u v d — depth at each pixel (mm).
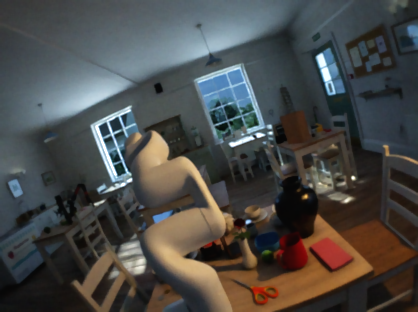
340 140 2226
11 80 1987
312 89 4535
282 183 823
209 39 3609
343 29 2662
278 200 802
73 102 3940
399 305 833
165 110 4959
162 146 592
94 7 1618
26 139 4425
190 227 387
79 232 3053
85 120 5031
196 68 4765
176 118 4978
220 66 4745
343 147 2240
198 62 4701
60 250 3803
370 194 2036
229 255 860
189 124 5010
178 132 5037
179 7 2226
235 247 900
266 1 2673
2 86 1974
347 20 2478
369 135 3075
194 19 2663
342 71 3179
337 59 3170
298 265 646
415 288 745
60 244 4116
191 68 4763
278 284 623
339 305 1058
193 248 392
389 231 922
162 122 4892
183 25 2737
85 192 3022
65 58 2194
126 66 3426
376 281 748
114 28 2136
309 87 4641
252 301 594
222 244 908
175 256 363
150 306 707
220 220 402
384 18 1831
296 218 743
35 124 3983
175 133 5043
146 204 422
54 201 4840
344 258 587
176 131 5034
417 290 743
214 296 362
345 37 2709
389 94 2310
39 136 4905
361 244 949
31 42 1563
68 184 5367
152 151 557
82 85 3343
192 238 384
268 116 4934
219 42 3932
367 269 514
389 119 2477
